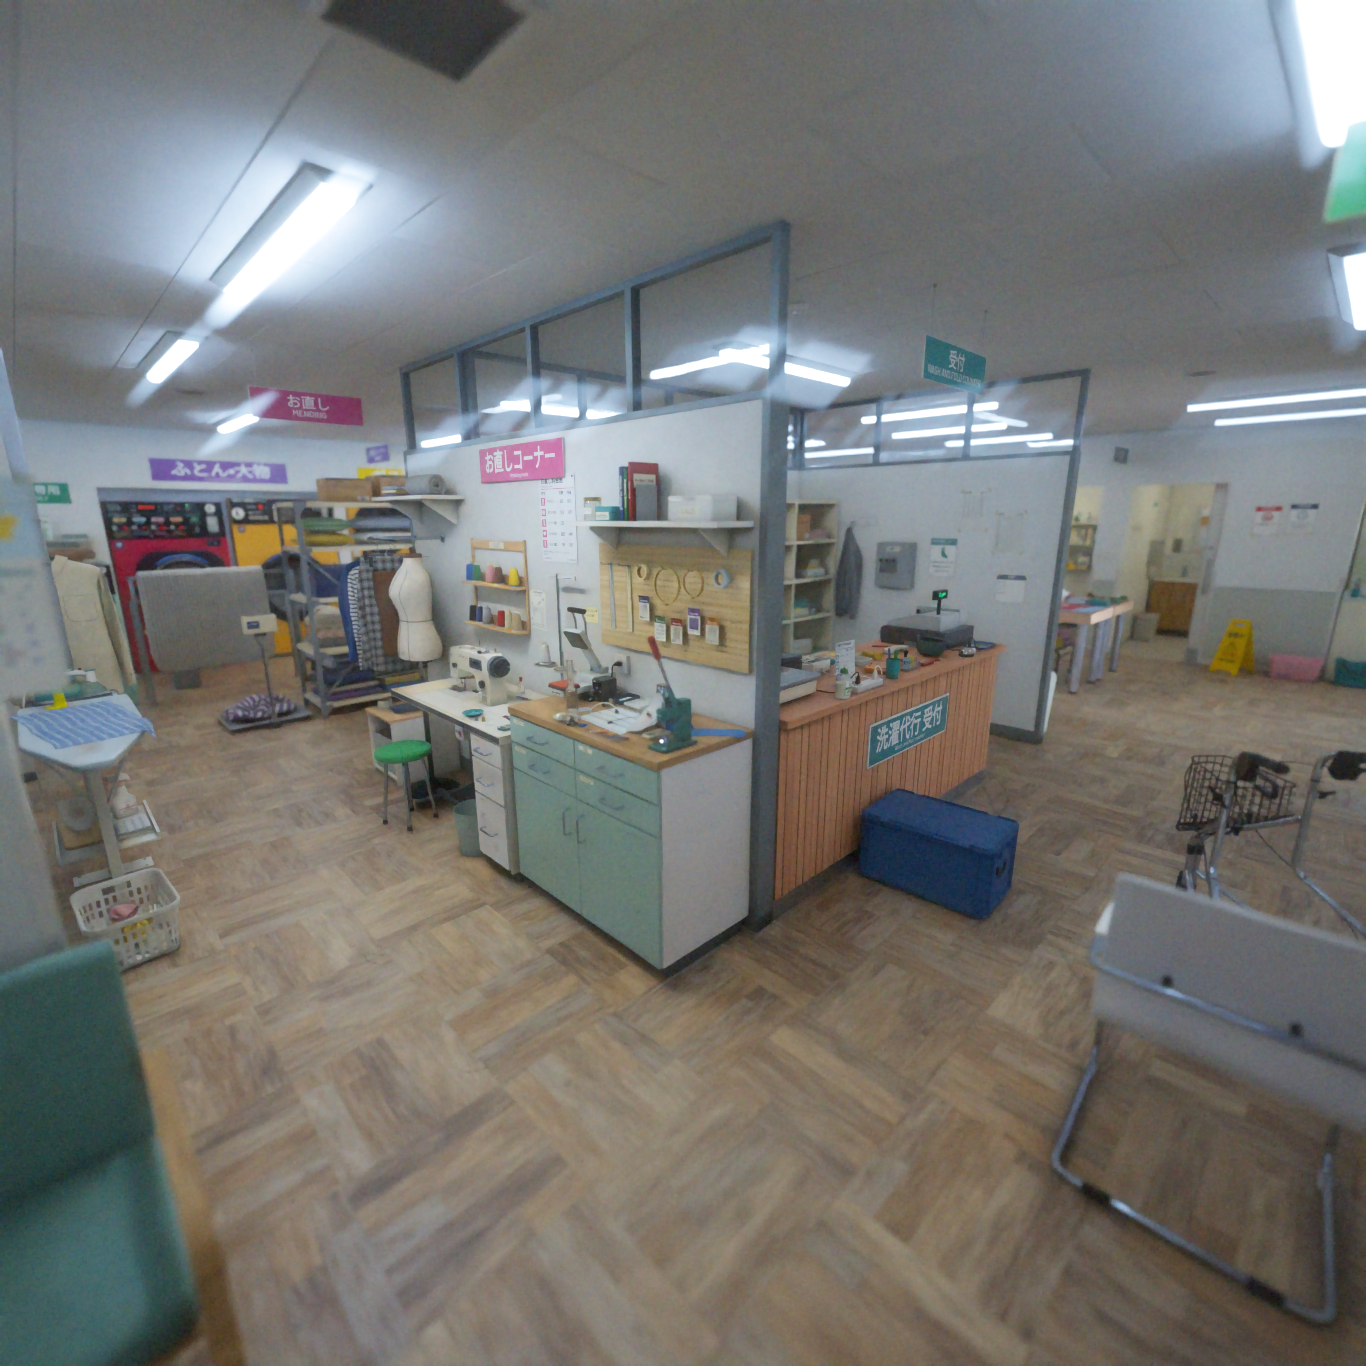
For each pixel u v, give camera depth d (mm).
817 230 2235
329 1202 1682
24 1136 1300
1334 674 6693
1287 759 4677
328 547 5509
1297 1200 1677
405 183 1908
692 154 1761
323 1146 1832
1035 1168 1762
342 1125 1895
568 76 1446
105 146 1711
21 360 4027
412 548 3859
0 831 1332
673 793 2312
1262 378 4723
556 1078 2050
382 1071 2079
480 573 3830
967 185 1933
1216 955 1433
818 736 2846
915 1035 2214
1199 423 7075
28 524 1285
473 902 2987
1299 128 1641
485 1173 1755
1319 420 6620
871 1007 2340
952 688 3731
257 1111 1941
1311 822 3724
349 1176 1748
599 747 2450
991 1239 1590
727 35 1325
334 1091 2007
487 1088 2016
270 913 2910
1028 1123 1892
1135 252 2434
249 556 7806
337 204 1883
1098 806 3939
